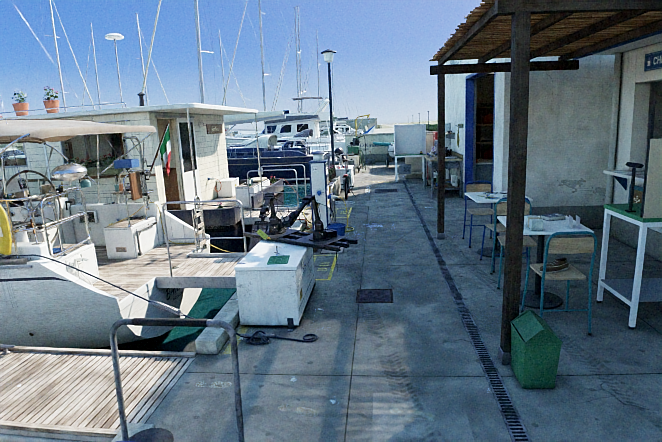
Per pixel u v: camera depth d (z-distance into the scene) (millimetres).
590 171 6344
